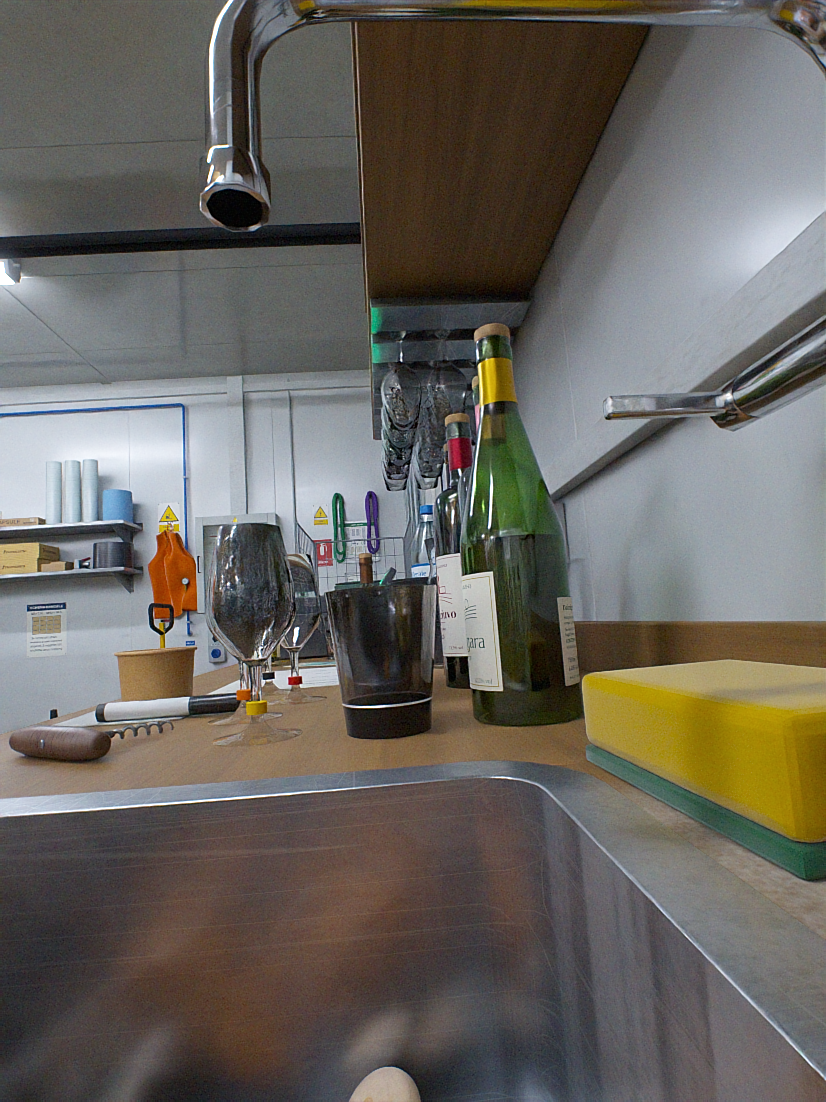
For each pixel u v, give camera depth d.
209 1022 0.246
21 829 0.251
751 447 0.376
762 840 0.162
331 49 1.908
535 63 0.479
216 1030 0.245
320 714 0.492
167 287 3.189
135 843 0.253
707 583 0.437
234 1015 0.247
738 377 0.277
